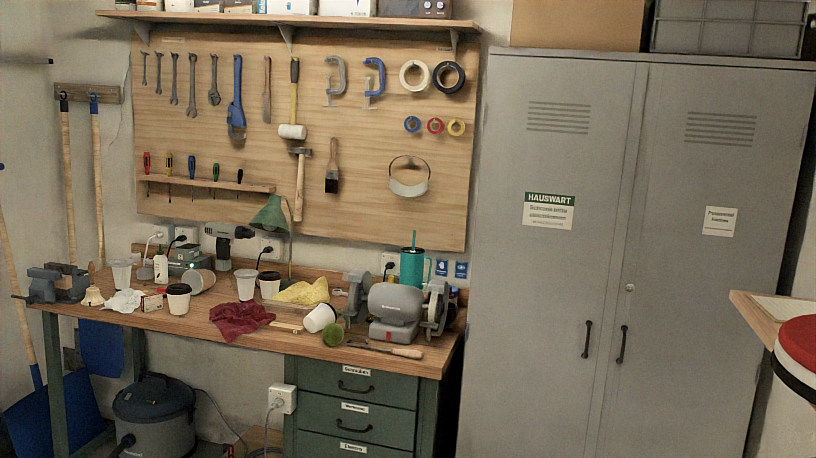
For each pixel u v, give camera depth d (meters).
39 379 2.705
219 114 2.596
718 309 1.845
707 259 1.825
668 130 1.781
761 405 1.941
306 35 2.478
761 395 1.940
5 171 2.648
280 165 2.572
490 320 2.033
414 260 2.284
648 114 1.786
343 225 2.555
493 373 2.067
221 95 2.576
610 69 1.788
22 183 2.738
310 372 2.094
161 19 2.463
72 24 2.739
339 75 2.386
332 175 2.478
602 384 1.977
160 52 2.608
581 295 1.941
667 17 1.785
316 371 2.087
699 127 1.759
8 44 2.597
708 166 1.774
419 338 2.152
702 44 1.773
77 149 2.863
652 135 1.795
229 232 2.549
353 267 2.622
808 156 1.782
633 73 1.775
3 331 2.732
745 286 1.813
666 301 1.879
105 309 2.238
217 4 2.371
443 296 2.069
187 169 2.687
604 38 1.832
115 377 2.960
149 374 2.671
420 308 2.089
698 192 1.794
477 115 2.368
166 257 2.534
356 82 2.420
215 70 2.525
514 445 2.101
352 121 2.456
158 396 2.606
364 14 2.232
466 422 2.128
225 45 2.527
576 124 1.842
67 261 3.006
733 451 1.918
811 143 1.765
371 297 2.099
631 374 1.951
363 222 2.530
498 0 2.262
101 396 3.125
